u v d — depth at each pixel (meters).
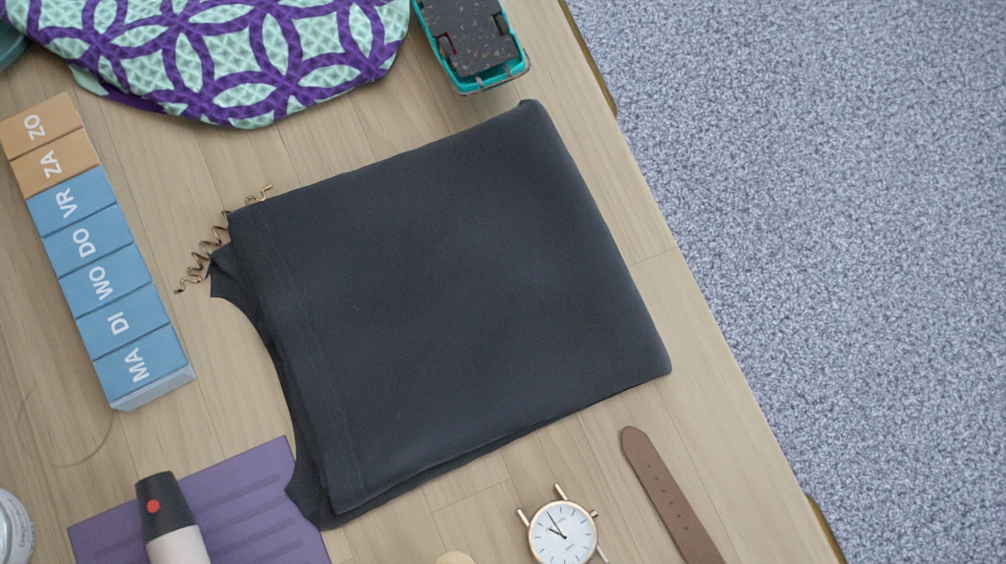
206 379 0.514
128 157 0.547
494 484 0.493
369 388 0.498
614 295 0.496
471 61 0.504
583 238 0.505
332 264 0.515
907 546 1.187
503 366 0.497
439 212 0.520
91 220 0.514
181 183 0.542
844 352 1.247
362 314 0.508
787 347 1.252
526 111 0.523
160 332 0.497
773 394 1.239
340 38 0.527
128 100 0.551
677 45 1.362
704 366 0.502
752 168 1.313
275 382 0.512
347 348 0.505
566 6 0.643
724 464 0.489
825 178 1.304
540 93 0.544
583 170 0.531
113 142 0.550
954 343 1.242
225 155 0.545
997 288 1.256
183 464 0.504
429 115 0.544
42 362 0.521
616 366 0.487
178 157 0.546
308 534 0.489
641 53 1.362
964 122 1.312
